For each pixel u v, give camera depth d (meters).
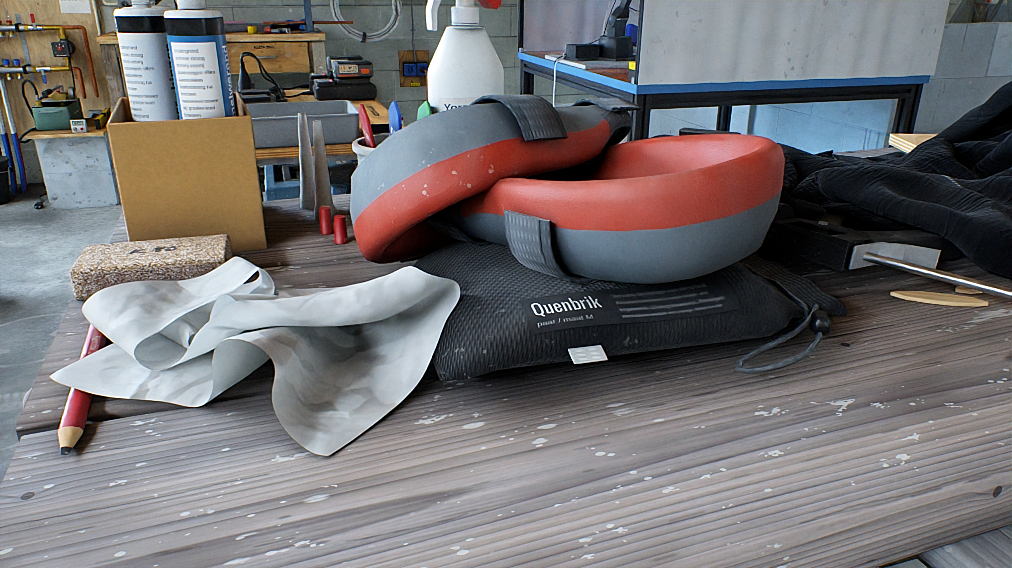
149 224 0.675
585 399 0.466
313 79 2.408
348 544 0.344
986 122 0.864
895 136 1.196
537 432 0.431
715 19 2.192
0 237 3.519
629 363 0.510
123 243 0.649
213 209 0.692
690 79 2.228
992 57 2.881
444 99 0.835
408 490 0.381
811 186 0.773
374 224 0.545
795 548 0.353
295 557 0.336
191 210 0.685
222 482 0.386
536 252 0.477
